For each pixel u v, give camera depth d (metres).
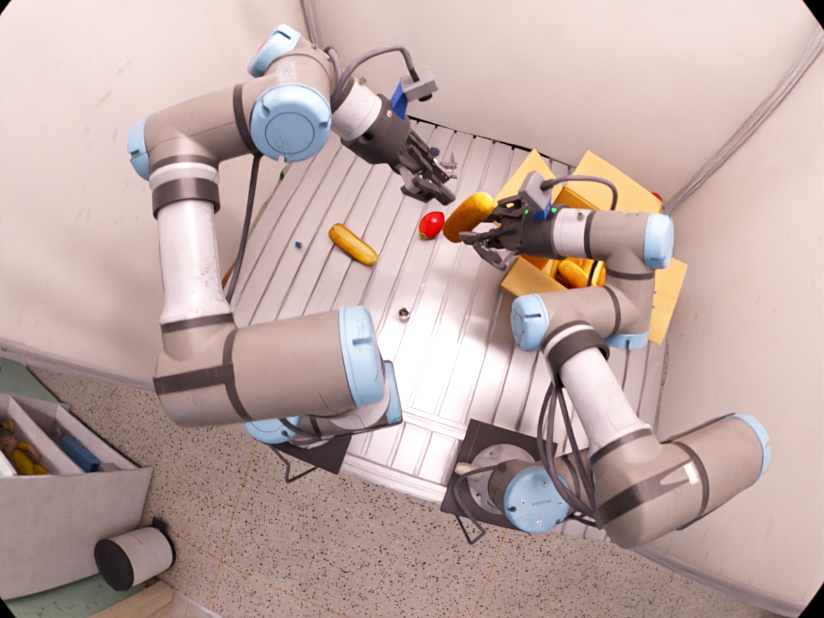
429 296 0.732
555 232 0.404
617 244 0.345
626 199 0.611
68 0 0.174
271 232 0.790
